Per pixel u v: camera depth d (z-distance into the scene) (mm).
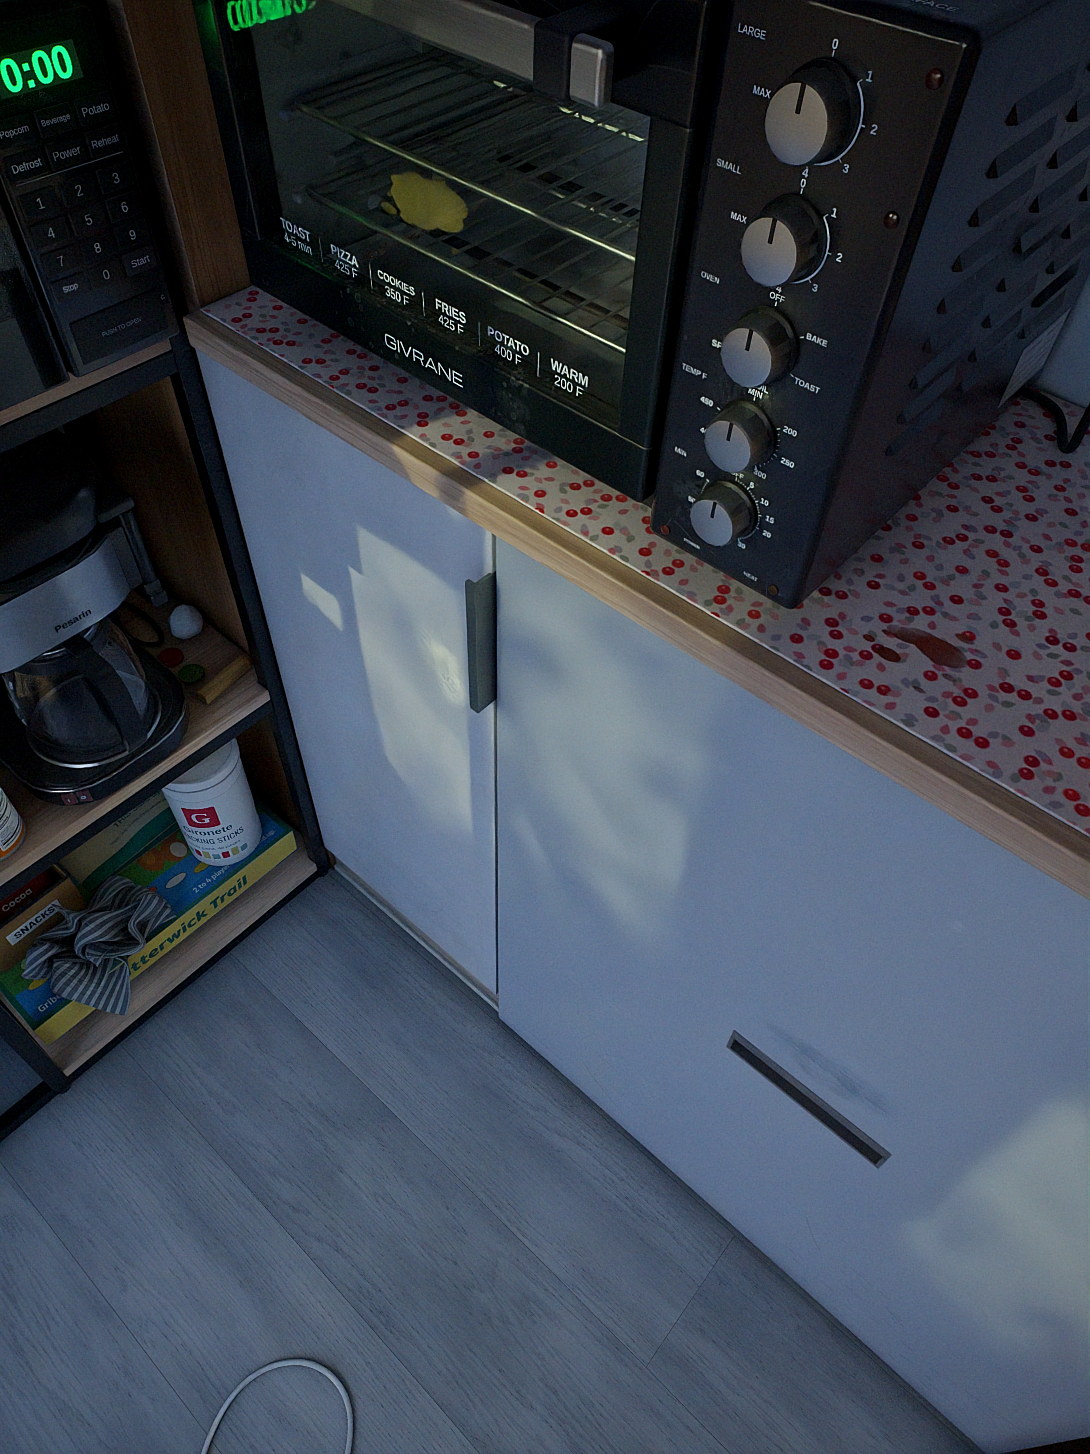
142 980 1399
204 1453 1108
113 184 727
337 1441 1122
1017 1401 997
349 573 930
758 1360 1182
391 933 1505
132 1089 1351
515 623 789
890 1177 906
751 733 671
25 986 1285
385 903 1515
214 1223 1252
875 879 674
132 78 722
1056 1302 838
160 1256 1228
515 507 695
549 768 890
